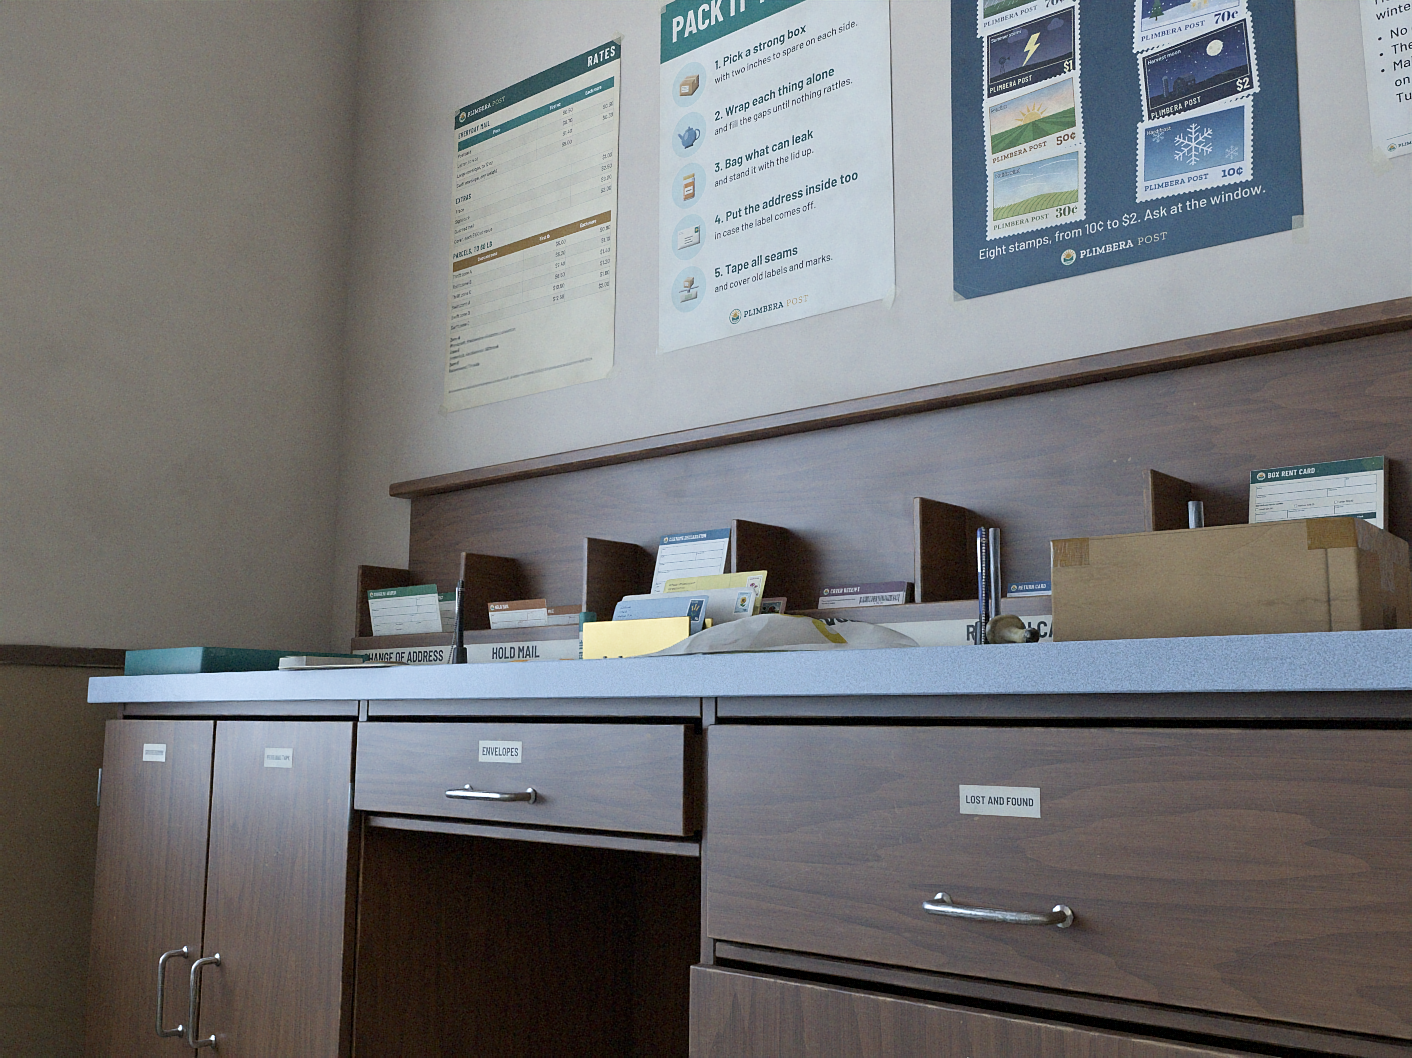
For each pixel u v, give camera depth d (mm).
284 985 1781
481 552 2441
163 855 2027
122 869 2106
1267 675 970
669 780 1373
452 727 1611
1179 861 1023
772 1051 1251
